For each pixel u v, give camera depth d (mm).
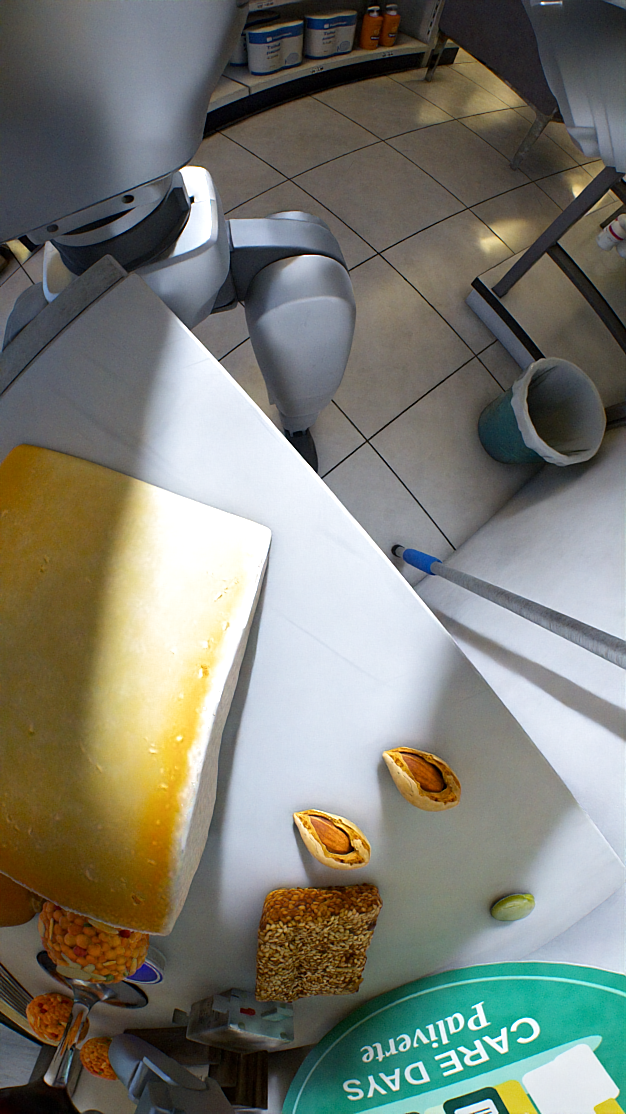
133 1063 51
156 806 82
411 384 968
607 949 123
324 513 118
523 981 109
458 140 909
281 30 519
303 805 125
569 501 724
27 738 82
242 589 106
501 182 933
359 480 977
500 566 739
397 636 123
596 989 82
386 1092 75
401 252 937
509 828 133
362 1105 69
